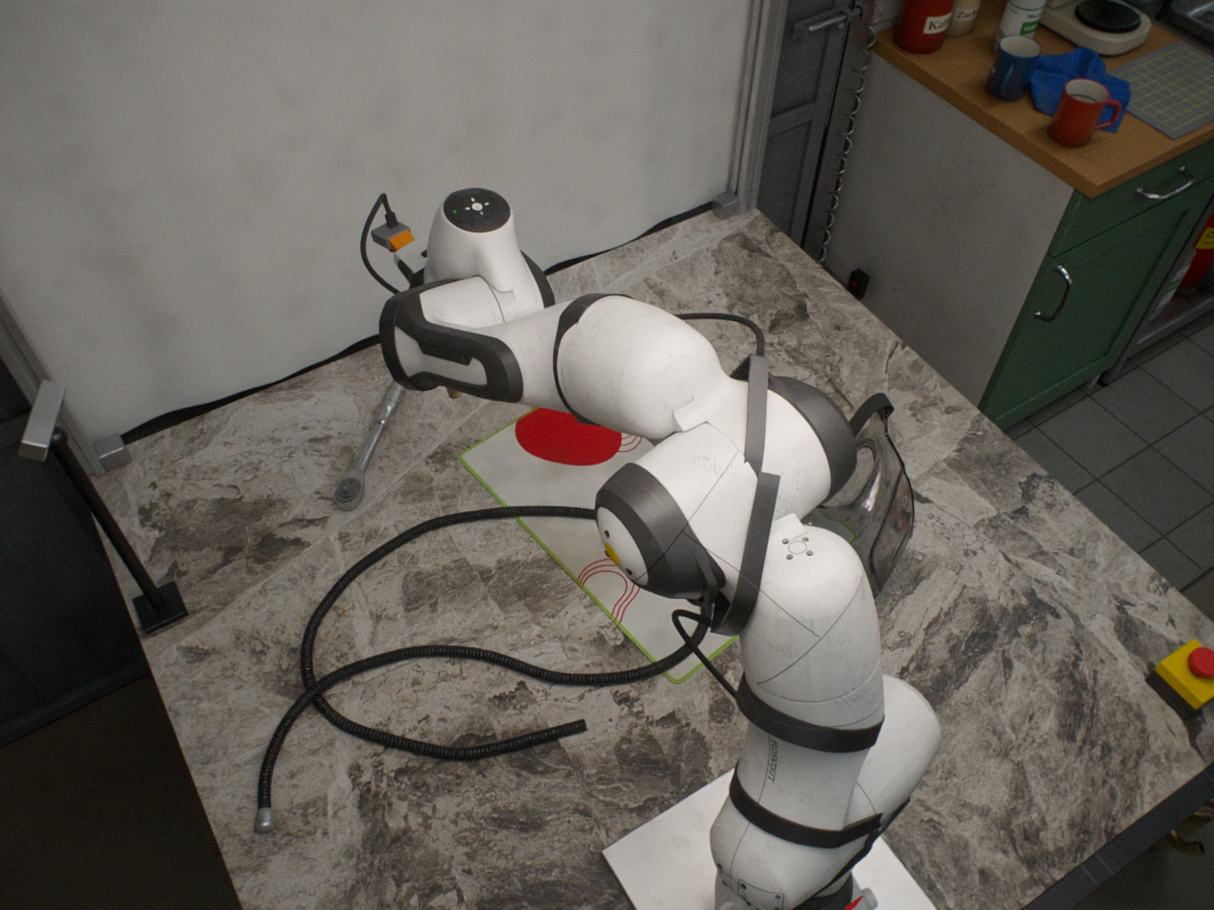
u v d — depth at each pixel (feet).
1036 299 6.978
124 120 4.308
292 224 5.058
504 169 5.512
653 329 2.655
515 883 4.061
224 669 4.614
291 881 4.057
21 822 6.715
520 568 4.954
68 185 4.402
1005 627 4.781
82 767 6.944
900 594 4.885
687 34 5.620
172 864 6.561
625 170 5.993
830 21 6.629
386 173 5.185
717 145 6.359
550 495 5.209
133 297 4.935
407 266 3.950
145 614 4.737
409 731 4.443
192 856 6.592
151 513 5.131
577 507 5.105
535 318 3.001
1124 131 6.505
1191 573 7.970
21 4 3.829
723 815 2.985
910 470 5.341
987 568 4.978
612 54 5.392
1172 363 9.342
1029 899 4.042
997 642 4.733
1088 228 6.673
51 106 4.138
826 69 7.001
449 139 5.263
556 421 5.509
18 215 4.353
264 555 4.985
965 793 4.299
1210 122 6.573
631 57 5.456
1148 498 8.408
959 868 4.112
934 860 4.130
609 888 4.052
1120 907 6.454
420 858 4.116
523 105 5.298
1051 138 6.452
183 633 4.722
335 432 5.461
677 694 4.560
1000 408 8.010
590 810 4.240
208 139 4.523
